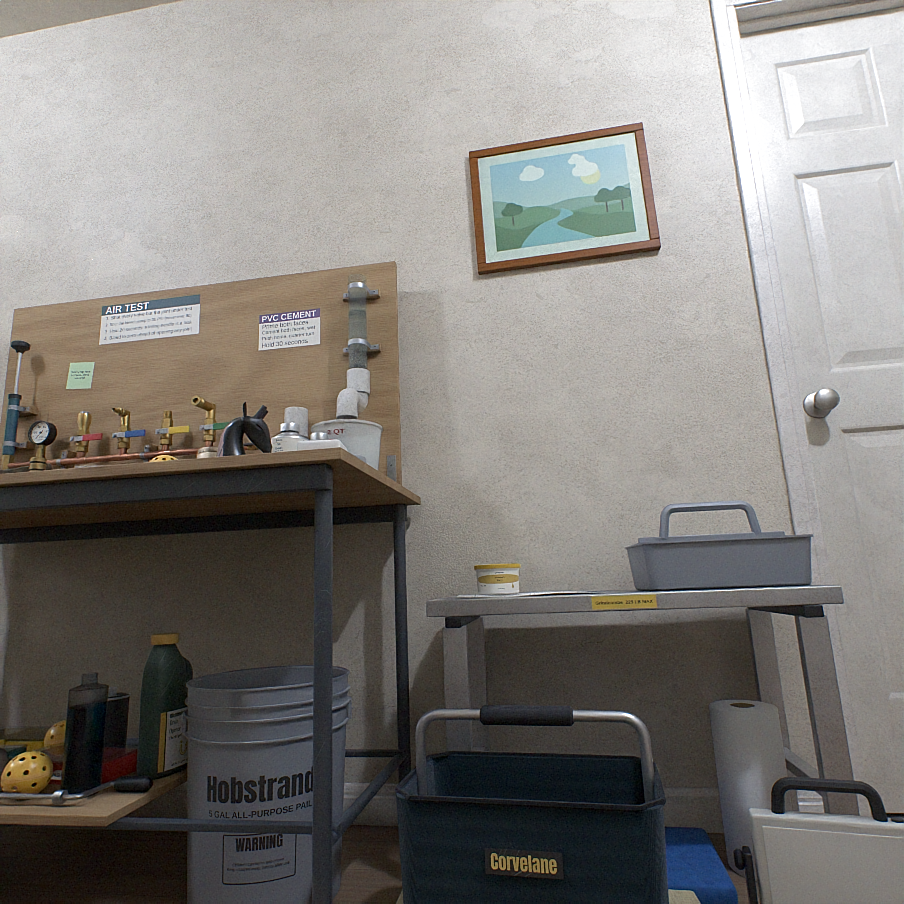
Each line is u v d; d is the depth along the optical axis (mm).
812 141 1608
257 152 1804
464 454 1513
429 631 1440
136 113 1912
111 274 1803
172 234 1796
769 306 1446
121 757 1190
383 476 1149
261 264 1723
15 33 2067
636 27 1675
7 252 1886
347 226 1701
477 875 783
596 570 1405
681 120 1597
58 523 1549
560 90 1675
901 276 1505
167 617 1557
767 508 1370
